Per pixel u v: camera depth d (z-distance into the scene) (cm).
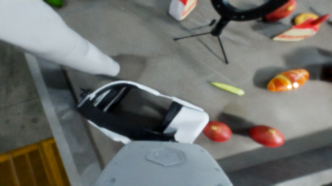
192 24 38.6
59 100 30.6
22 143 101.8
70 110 32.3
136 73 36.3
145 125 33.8
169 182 6.4
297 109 33.7
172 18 39.1
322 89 34.5
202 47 37.3
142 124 33.8
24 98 108.1
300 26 31.0
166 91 35.3
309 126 32.9
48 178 63.5
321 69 35.4
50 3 37.7
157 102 34.8
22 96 108.4
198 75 35.9
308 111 33.6
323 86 34.6
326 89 34.5
